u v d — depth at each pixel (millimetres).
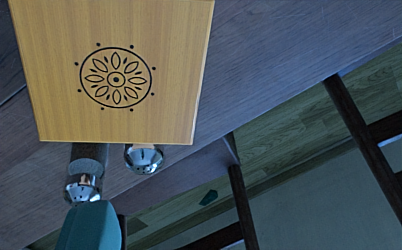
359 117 668
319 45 334
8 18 288
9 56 310
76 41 196
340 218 1396
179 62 211
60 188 429
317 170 1569
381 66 1320
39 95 217
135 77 216
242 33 318
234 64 338
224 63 336
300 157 1611
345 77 1337
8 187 419
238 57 333
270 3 302
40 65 204
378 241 1274
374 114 1479
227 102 368
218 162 888
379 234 1285
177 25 196
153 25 194
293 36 325
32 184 420
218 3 297
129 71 212
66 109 226
